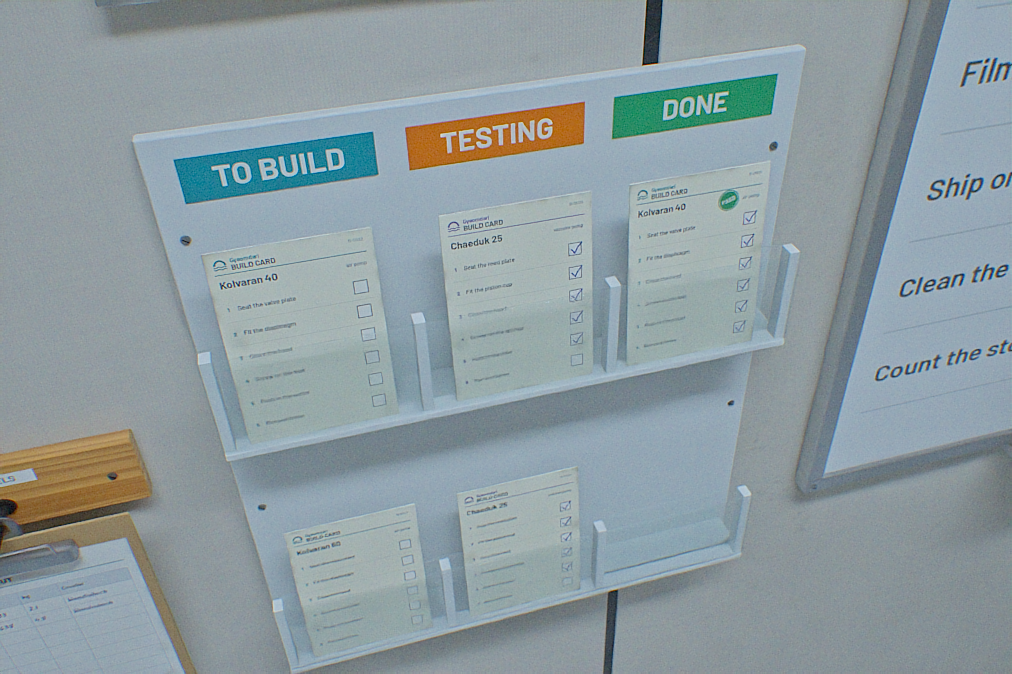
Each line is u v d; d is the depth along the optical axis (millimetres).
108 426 648
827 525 981
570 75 587
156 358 626
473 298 615
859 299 756
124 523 655
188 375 641
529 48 569
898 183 693
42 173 531
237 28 514
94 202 550
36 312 581
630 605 966
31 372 606
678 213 626
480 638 926
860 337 793
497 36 559
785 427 862
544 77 583
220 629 808
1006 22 640
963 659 1275
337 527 717
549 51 574
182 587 764
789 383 826
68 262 568
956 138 690
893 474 959
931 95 659
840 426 860
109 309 594
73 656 721
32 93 504
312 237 561
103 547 663
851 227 734
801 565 1014
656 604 979
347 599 759
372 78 552
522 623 931
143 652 742
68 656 720
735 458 869
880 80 657
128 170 544
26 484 639
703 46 602
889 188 693
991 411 913
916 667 1249
